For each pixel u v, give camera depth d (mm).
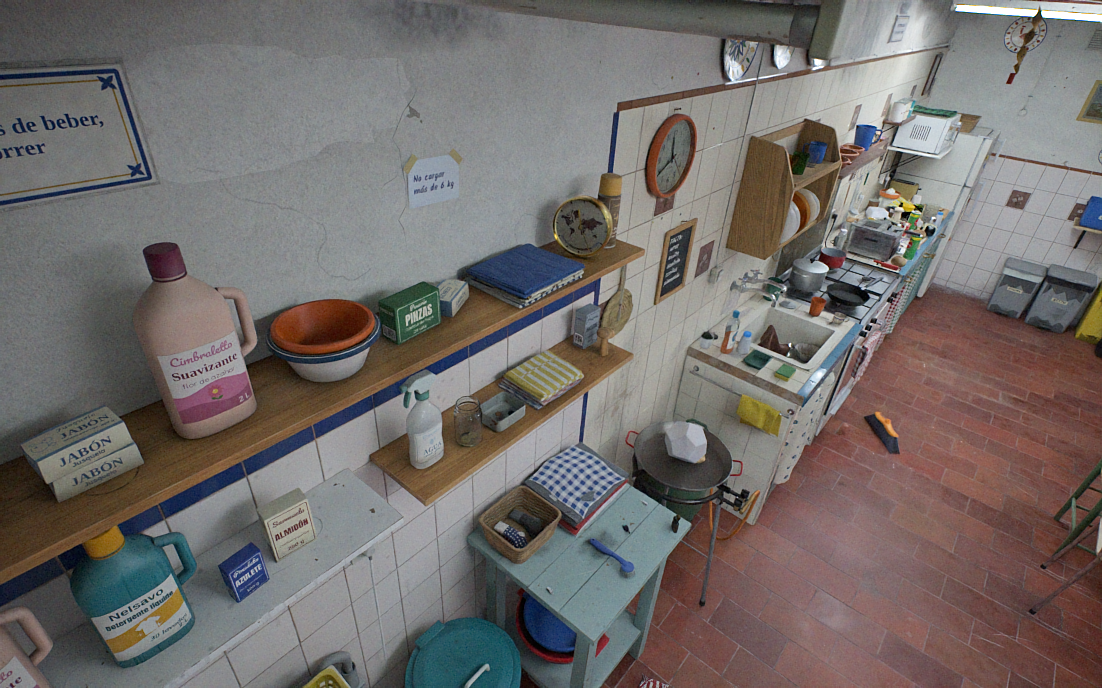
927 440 3740
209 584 1109
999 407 4093
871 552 2958
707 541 2957
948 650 2534
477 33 1194
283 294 1085
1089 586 2859
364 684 1700
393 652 1873
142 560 910
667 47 1741
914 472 3478
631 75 1657
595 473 2112
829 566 2870
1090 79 4588
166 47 804
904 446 3676
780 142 2784
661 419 3009
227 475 1144
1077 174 4848
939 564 2919
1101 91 4568
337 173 1074
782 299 3387
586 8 490
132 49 776
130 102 786
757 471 2900
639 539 1966
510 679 1733
